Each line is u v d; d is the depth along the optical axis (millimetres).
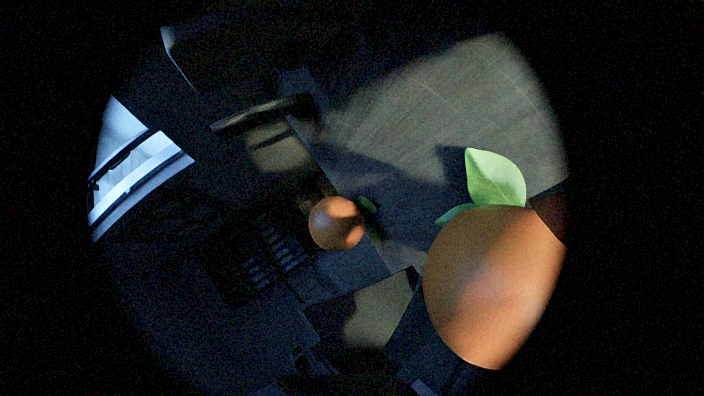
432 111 81
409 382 1261
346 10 57
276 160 886
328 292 1488
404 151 124
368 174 189
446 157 91
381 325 57
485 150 63
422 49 58
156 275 796
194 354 606
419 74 71
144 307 486
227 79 102
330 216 196
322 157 274
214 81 92
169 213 490
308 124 246
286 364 1156
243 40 60
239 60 82
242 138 516
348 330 53
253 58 89
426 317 612
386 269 1275
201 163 455
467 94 55
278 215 1427
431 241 147
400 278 75
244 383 743
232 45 60
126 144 190
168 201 432
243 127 183
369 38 77
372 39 76
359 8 56
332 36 92
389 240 229
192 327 819
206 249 1238
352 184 237
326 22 71
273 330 1277
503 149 52
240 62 86
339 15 76
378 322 57
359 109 138
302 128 275
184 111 248
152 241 505
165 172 365
